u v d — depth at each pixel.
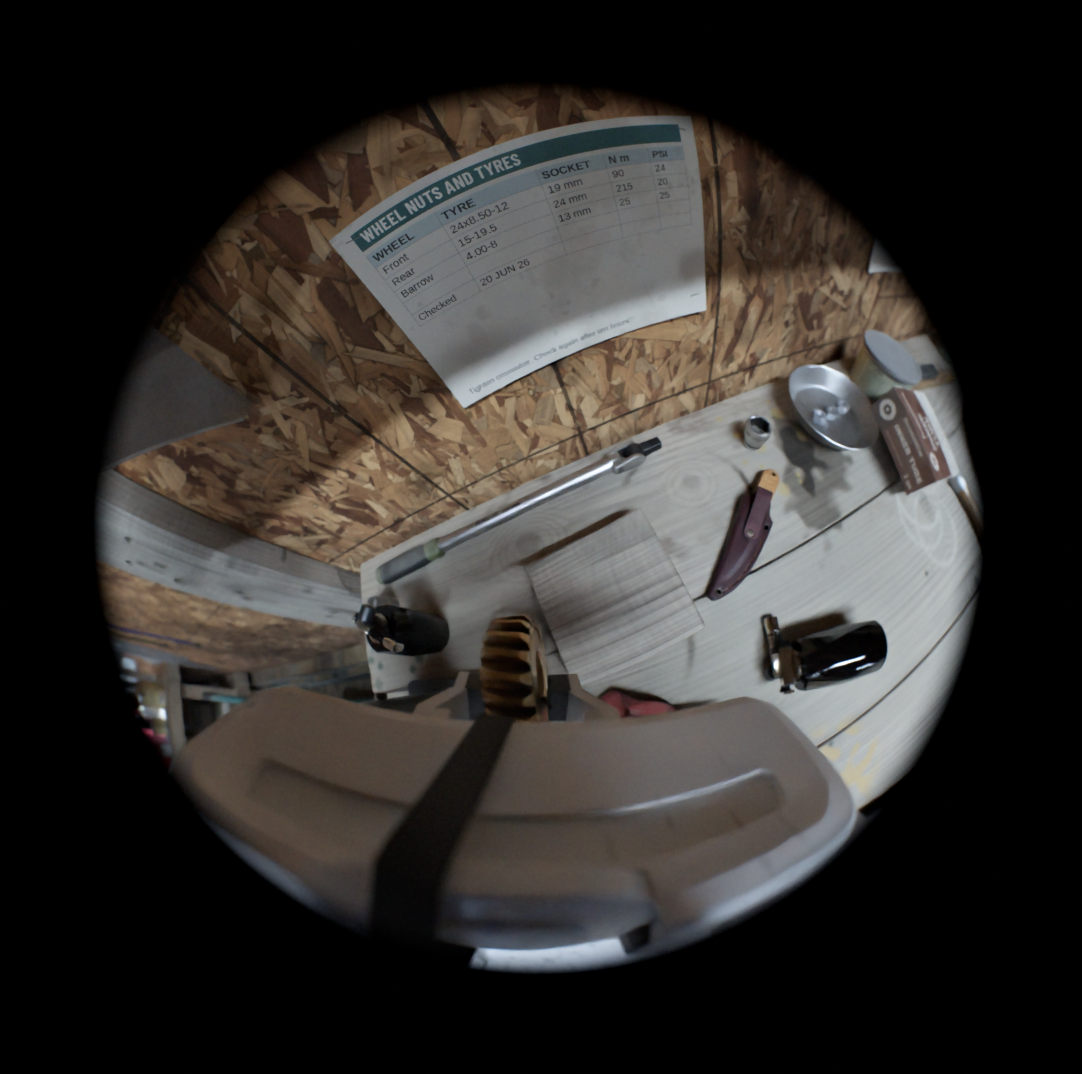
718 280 0.207
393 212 0.112
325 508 0.351
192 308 0.086
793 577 0.253
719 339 0.279
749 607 0.262
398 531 0.459
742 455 0.319
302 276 0.124
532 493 0.375
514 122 0.073
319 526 0.378
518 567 0.369
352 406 0.243
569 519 0.368
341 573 0.494
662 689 0.266
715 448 0.334
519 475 0.427
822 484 0.268
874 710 0.156
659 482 0.346
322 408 0.229
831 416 0.263
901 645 0.164
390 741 0.068
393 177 0.090
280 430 0.226
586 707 0.108
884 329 0.247
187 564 0.235
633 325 0.246
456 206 0.122
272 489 0.283
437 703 0.102
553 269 0.183
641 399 0.351
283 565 0.374
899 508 0.210
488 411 0.308
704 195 0.126
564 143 0.090
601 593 0.285
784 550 0.266
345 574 0.503
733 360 0.313
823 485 0.267
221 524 0.279
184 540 0.215
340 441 0.272
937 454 0.143
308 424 0.236
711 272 0.199
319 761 0.052
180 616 0.440
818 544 0.251
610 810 0.050
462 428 0.318
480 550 0.395
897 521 0.208
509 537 0.388
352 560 0.492
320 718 0.069
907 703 0.133
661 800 0.051
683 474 0.338
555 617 0.292
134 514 0.142
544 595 0.304
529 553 0.370
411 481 0.367
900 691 0.145
